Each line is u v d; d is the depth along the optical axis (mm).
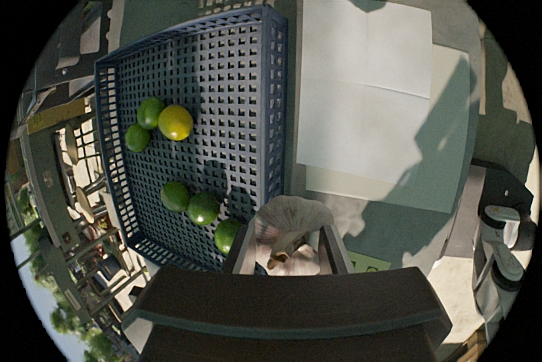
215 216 406
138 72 414
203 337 53
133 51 382
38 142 1125
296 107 315
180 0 312
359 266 365
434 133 246
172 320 55
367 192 317
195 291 66
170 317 56
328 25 250
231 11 226
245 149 370
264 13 213
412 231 305
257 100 330
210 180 426
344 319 55
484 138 764
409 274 68
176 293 65
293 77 300
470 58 182
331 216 153
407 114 254
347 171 318
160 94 411
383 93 258
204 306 61
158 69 384
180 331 54
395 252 329
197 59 343
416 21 198
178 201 420
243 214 422
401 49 224
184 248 552
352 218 341
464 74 196
